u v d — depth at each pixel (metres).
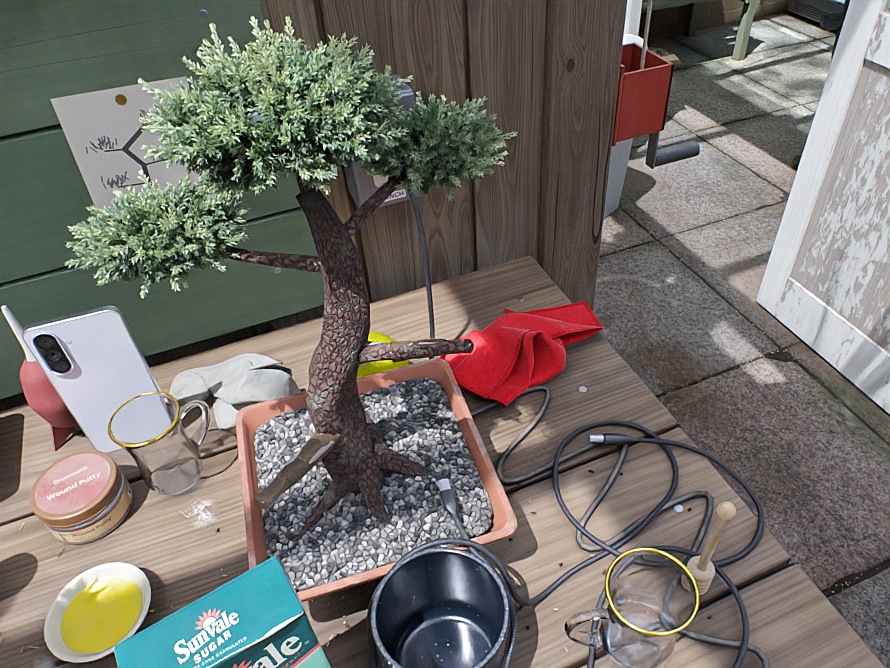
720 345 1.933
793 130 2.883
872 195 1.568
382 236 0.790
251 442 0.560
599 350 0.721
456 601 0.499
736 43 3.440
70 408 0.600
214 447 0.647
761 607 0.507
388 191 0.415
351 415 0.484
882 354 1.665
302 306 0.780
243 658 0.335
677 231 2.363
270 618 0.339
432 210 0.795
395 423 0.565
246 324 0.765
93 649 0.495
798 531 1.486
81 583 0.531
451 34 0.671
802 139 2.820
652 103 0.807
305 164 0.336
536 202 0.851
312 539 0.488
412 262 0.831
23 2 0.501
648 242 2.327
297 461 0.440
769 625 0.496
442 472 0.526
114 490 0.573
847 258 1.690
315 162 0.334
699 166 2.689
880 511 1.510
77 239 0.630
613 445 0.627
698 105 3.104
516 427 0.648
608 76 0.757
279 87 0.324
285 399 0.581
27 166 0.573
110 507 0.572
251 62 0.329
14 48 0.517
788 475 1.596
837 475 1.588
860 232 1.630
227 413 0.672
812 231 1.771
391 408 0.580
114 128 0.581
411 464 0.524
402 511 0.502
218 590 0.352
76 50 0.535
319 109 0.339
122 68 0.556
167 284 0.695
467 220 0.824
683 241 2.315
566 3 0.682
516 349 0.681
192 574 0.550
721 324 1.998
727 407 1.761
